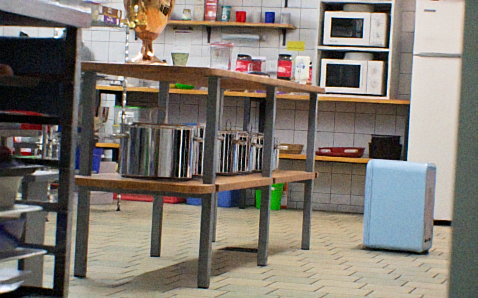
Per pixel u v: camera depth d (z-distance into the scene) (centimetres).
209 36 995.1
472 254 141.2
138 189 481.5
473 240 141.2
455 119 880.0
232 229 762.0
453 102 880.1
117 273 524.3
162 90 590.2
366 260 627.3
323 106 971.0
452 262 142.3
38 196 332.5
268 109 576.3
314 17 972.5
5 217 292.5
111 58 1018.4
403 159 905.4
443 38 880.2
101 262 559.5
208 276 492.8
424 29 882.3
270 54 982.3
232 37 981.9
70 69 291.5
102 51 1020.5
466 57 141.7
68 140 291.7
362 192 963.1
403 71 954.0
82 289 471.8
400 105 954.8
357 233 781.4
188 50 1000.4
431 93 882.7
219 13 993.4
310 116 661.7
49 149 746.4
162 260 579.9
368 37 918.4
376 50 917.4
